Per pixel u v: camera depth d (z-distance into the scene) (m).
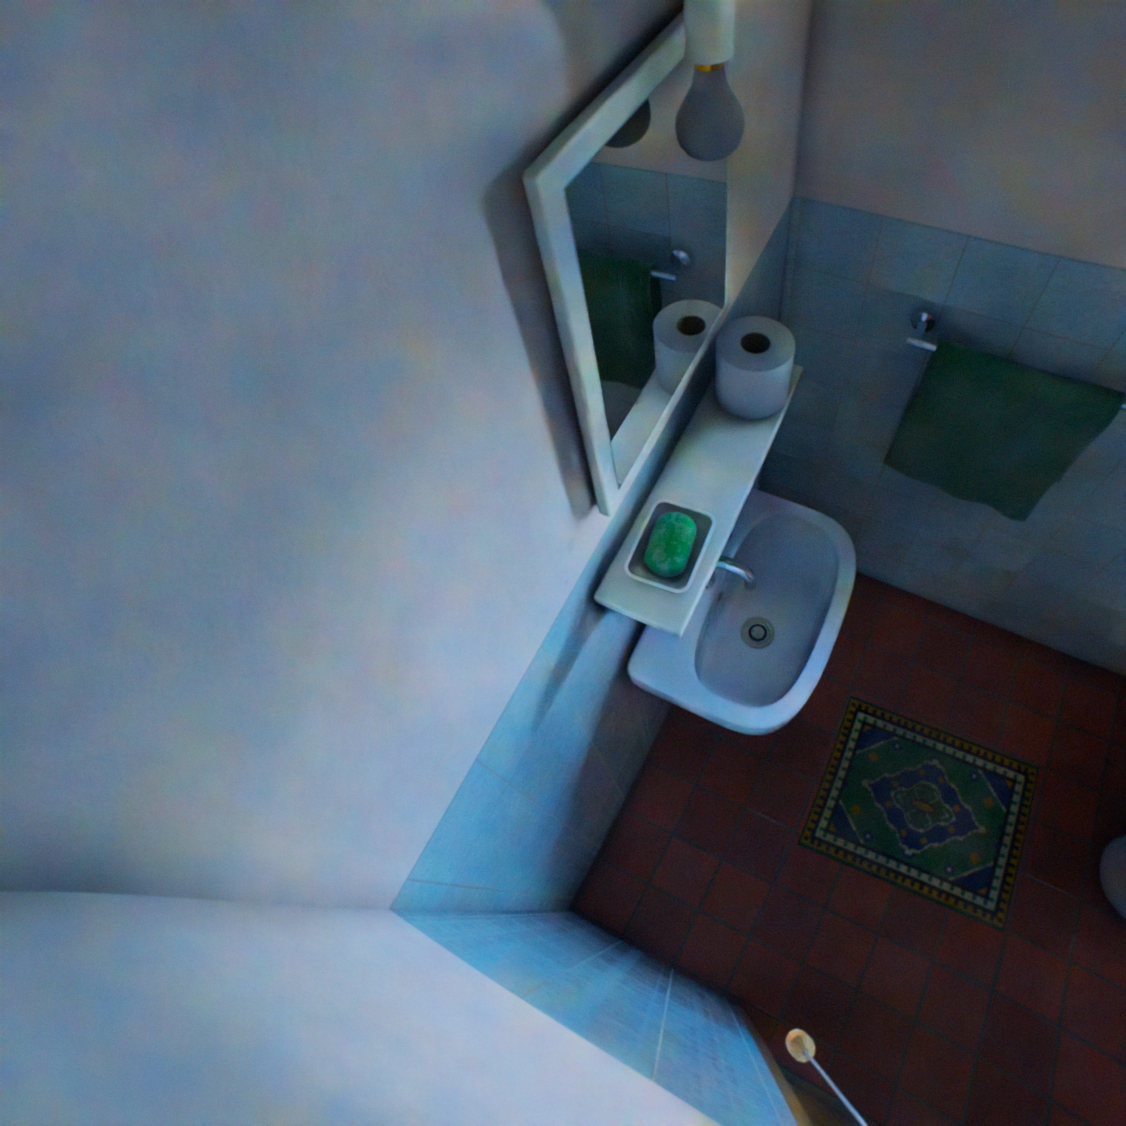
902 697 1.833
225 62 0.232
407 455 0.438
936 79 0.854
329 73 0.273
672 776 1.849
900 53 0.850
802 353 1.440
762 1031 1.493
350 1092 0.282
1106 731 1.670
